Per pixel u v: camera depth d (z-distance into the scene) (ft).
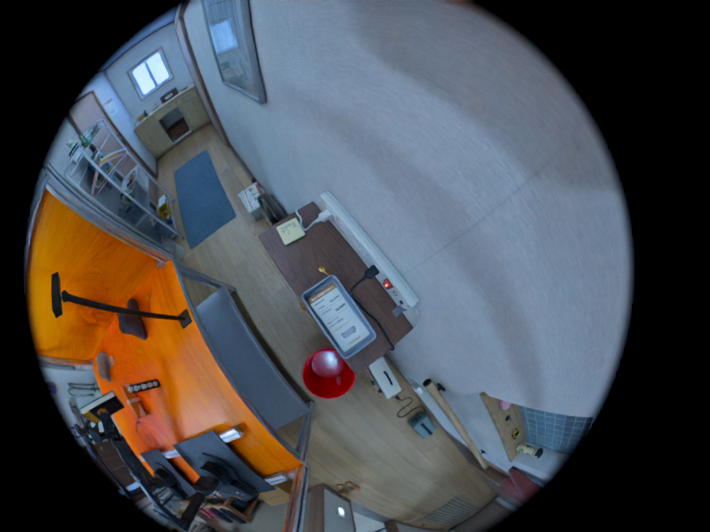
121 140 2.857
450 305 1.065
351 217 1.564
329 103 0.821
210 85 2.673
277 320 4.513
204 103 4.889
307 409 3.297
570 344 0.258
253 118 1.983
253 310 4.558
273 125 1.646
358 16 0.222
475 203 0.554
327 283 1.905
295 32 0.437
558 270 0.305
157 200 5.485
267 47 0.656
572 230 0.205
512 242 0.476
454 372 1.466
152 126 4.463
